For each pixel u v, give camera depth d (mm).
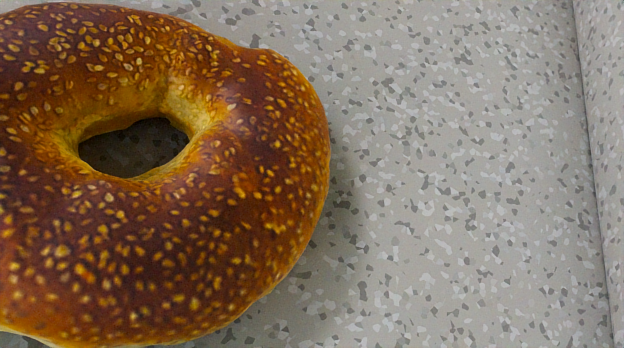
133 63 179
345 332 198
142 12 189
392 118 234
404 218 221
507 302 224
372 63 240
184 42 189
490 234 232
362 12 247
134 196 162
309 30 235
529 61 272
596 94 265
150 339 161
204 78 188
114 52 177
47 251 148
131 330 156
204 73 188
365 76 237
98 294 150
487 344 215
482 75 259
